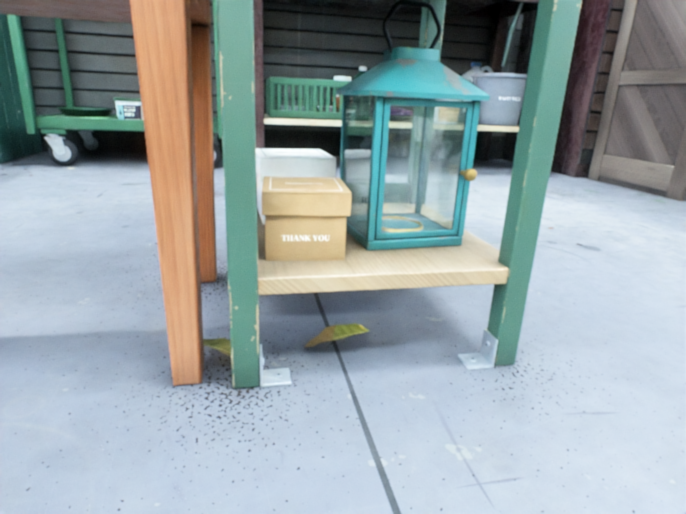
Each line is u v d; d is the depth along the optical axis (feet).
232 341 1.465
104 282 2.317
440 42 2.298
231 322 1.444
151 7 1.170
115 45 6.536
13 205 3.702
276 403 1.465
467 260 1.671
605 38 5.893
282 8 6.823
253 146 1.287
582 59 6.296
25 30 6.285
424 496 1.144
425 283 1.554
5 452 1.223
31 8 1.750
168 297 1.422
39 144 6.623
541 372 1.700
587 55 6.203
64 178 4.868
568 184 5.900
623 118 5.861
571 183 5.988
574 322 2.109
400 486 1.171
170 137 1.277
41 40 6.337
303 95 6.760
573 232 3.634
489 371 1.692
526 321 2.098
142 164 5.994
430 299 2.286
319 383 1.577
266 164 1.929
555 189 5.500
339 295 2.286
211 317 2.006
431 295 2.334
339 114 6.010
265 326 1.948
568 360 1.789
